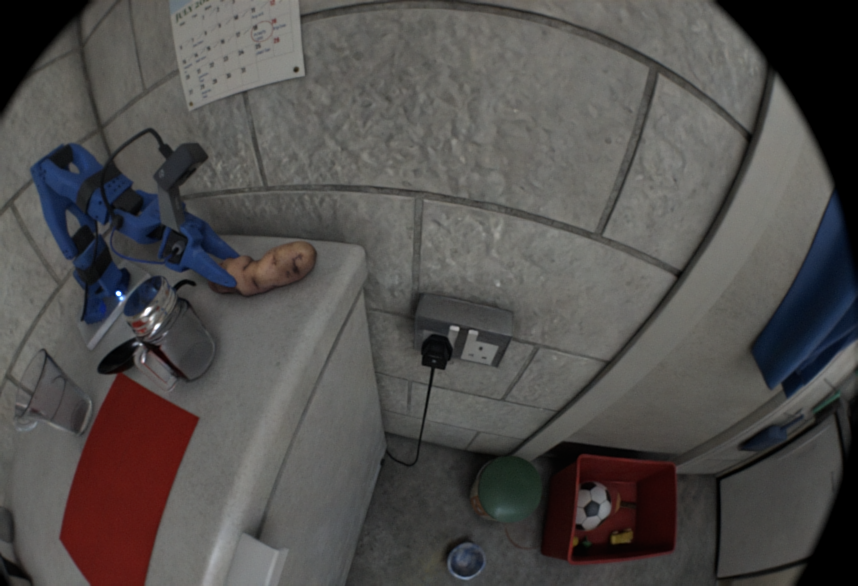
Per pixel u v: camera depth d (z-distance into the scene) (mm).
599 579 655
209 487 170
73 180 114
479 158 256
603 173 216
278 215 381
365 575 746
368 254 407
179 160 157
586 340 417
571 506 687
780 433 318
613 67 123
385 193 323
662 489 689
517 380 568
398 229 360
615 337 389
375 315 517
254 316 269
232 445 192
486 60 167
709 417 502
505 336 394
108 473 156
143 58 141
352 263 319
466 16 133
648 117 144
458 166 270
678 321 296
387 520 866
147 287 163
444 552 796
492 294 405
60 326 283
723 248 182
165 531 141
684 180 170
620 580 628
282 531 248
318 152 289
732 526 494
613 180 217
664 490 676
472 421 779
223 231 429
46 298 236
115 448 172
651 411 566
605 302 346
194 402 211
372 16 146
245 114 250
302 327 260
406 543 817
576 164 222
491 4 117
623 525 765
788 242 114
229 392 219
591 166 217
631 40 89
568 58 137
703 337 336
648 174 191
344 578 668
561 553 623
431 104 220
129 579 103
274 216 384
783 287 161
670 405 521
